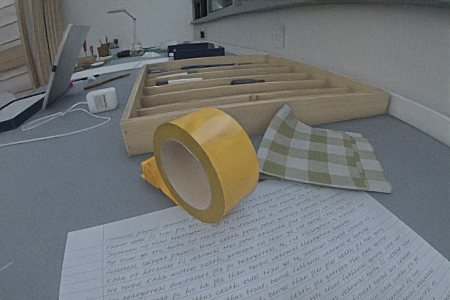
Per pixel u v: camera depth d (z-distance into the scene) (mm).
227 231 182
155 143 187
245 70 670
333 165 255
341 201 207
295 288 135
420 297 112
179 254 162
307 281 139
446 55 278
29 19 1727
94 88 687
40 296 115
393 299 116
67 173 254
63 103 558
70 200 210
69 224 181
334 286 133
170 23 2367
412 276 128
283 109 323
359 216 188
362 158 271
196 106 397
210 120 161
